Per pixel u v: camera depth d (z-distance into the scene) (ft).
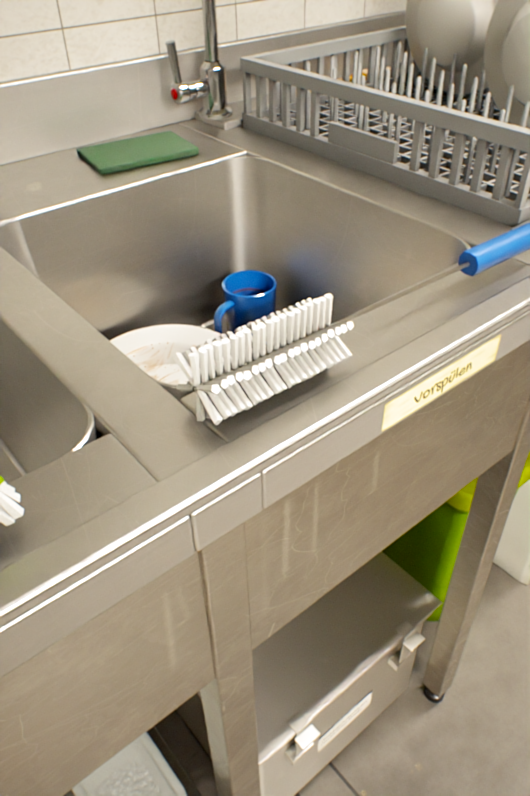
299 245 3.038
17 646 1.186
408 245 2.528
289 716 2.936
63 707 1.458
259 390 1.544
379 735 3.837
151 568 1.335
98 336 1.857
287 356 1.535
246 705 2.075
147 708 1.706
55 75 2.932
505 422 2.391
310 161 2.952
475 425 2.218
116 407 1.608
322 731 3.264
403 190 2.670
